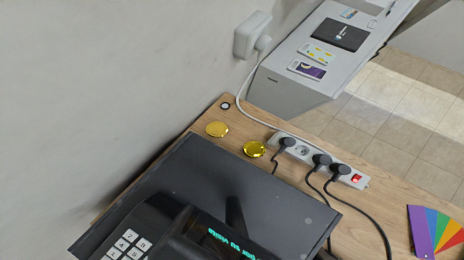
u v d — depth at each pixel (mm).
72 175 222
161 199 270
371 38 590
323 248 347
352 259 354
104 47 131
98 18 113
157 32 159
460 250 355
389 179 394
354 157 408
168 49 188
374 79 1484
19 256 272
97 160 242
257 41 297
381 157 1309
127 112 214
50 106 132
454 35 1270
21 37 92
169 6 149
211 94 429
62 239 366
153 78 204
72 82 132
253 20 276
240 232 167
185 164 306
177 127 412
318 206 284
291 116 863
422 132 1355
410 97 1435
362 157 1311
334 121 1390
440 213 372
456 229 363
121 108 199
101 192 341
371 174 398
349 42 571
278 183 295
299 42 591
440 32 1295
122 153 287
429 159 1299
